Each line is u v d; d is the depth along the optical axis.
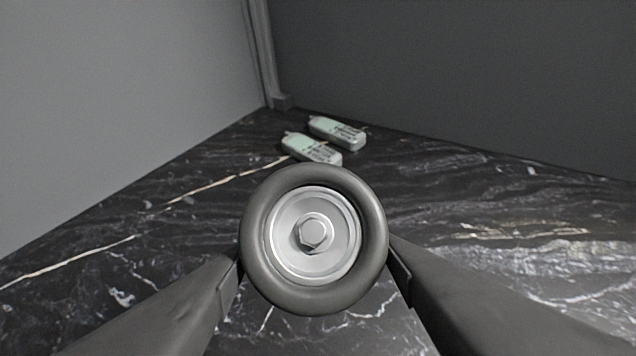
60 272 0.320
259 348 0.242
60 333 0.264
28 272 0.323
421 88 0.466
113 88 0.386
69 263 0.329
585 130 0.377
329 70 0.548
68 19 0.325
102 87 0.375
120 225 0.375
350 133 0.495
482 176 0.412
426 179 0.414
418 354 0.231
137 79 0.410
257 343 0.246
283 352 0.239
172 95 0.465
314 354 0.236
